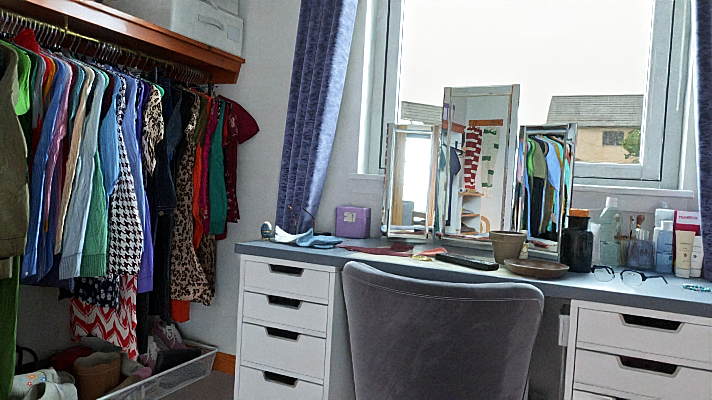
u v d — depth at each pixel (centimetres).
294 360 165.4
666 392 122.6
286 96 236.0
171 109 203.6
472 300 120.8
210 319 255.3
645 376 124.4
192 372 234.9
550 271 138.0
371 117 230.6
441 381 126.6
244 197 246.2
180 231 219.3
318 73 209.7
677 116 182.0
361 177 217.5
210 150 219.2
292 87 214.3
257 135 242.8
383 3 227.7
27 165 152.2
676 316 121.6
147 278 188.7
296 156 213.7
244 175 246.1
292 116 214.7
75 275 160.6
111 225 175.7
